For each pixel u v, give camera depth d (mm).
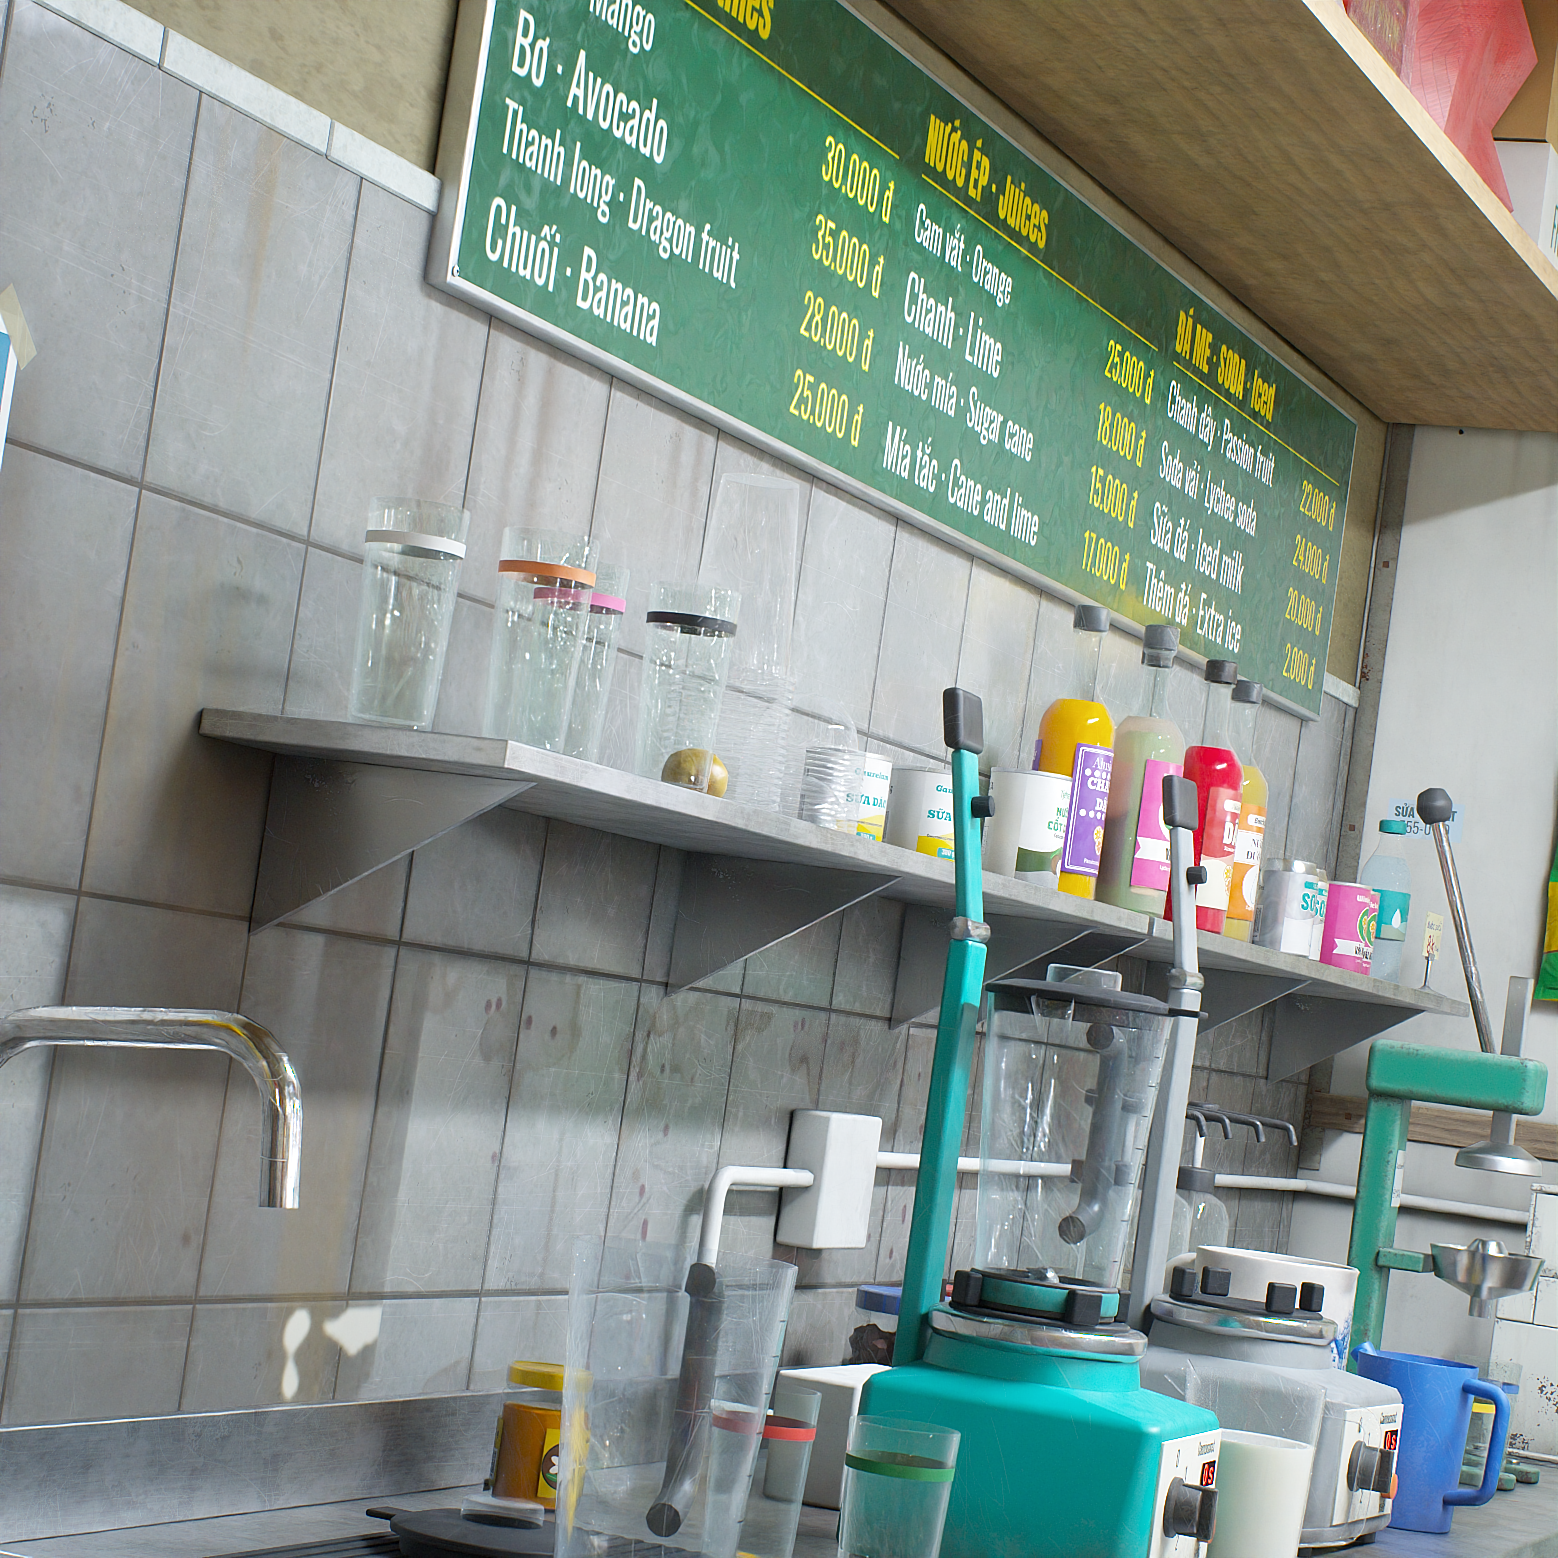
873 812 3028
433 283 2550
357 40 2453
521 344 2685
